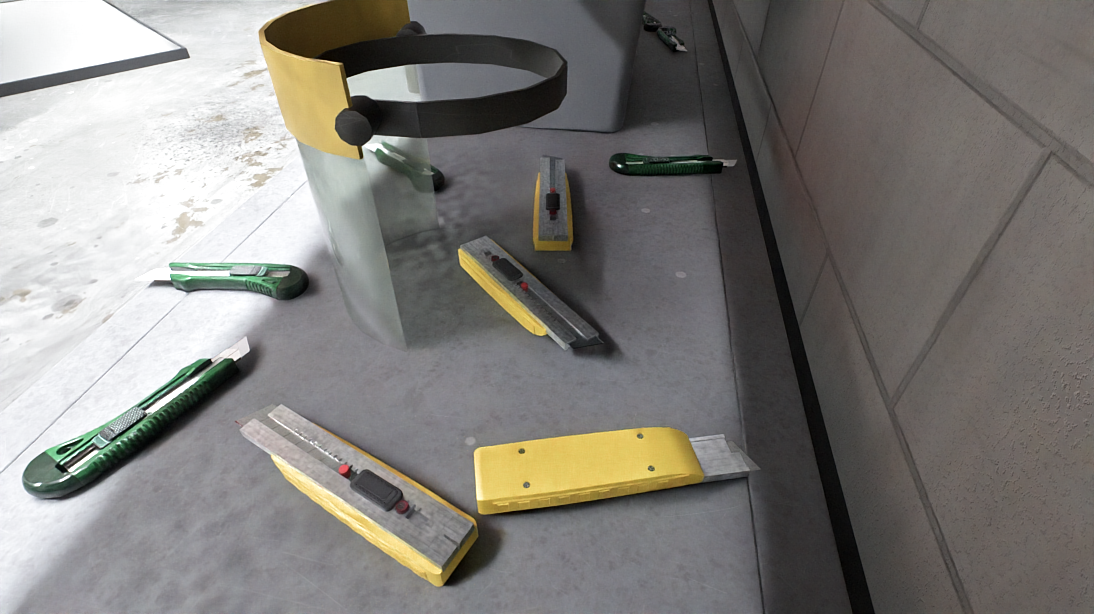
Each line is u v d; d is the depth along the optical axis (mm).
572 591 330
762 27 1000
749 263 581
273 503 375
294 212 667
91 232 968
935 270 365
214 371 448
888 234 436
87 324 784
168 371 469
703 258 589
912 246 398
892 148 445
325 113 354
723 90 976
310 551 350
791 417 427
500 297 522
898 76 448
